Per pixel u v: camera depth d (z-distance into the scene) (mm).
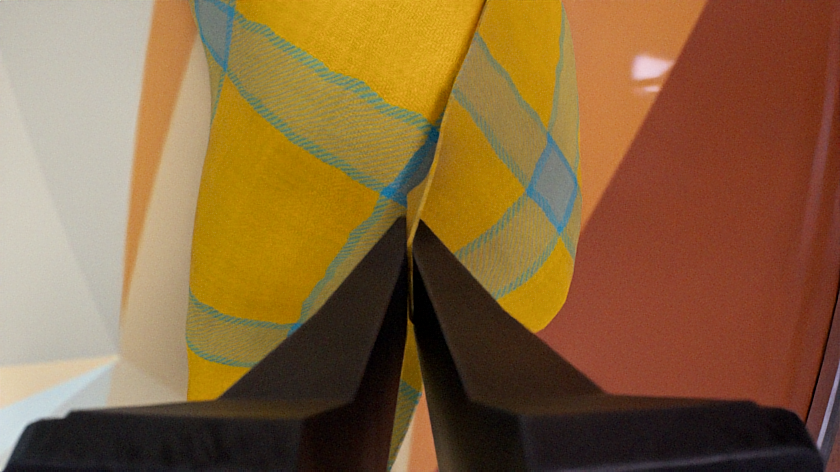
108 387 194
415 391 125
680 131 215
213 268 164
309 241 152
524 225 145
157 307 194
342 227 148
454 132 121
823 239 230
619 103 211
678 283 221
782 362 232
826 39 222
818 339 234
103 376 194
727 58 216
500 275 148
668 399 60
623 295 218
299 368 79
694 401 55
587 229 213
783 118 222
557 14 176
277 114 142
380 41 133
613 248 215
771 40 218
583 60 207
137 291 193
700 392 227
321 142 137
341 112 134
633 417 52
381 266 105
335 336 86
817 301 232
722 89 216
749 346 228
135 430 51
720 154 219
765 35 217
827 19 221
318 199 143
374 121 133
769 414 51
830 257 231
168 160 191
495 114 134
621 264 216
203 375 181
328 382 76
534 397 72
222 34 152
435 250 110
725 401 53
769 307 228
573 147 164
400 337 111
